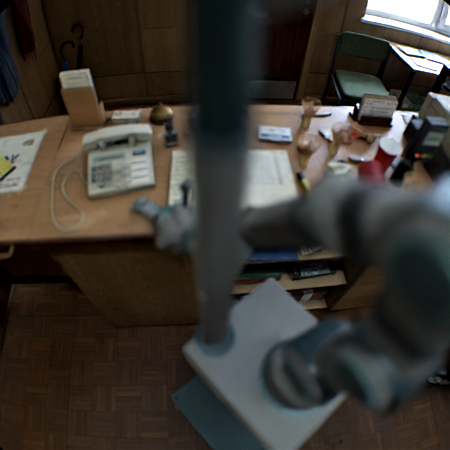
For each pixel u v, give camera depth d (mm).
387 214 228
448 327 177
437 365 286
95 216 811
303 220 335
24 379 1341
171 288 1131
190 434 1278
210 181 226
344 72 2347
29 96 1828
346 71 2363
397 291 210
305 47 2367
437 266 168
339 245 291
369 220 245
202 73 162
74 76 863
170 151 967
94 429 1249
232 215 265
